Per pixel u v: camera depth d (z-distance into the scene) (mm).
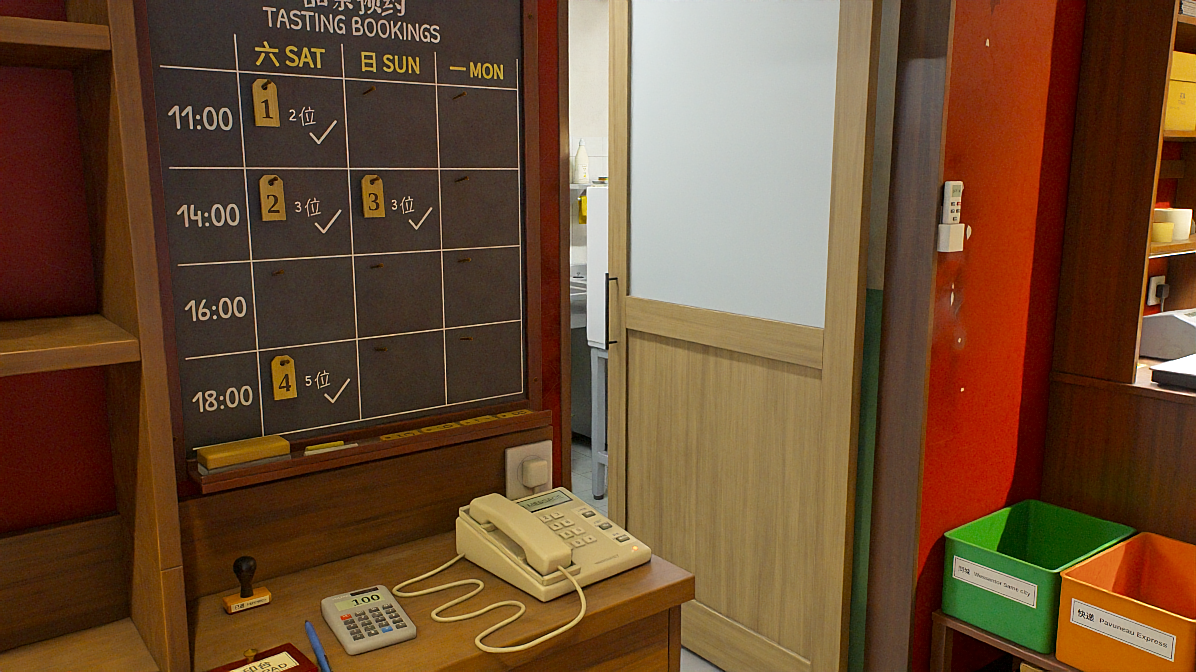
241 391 1169
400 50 1232
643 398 2830
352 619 1072
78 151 1037
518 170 1369
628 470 2930
